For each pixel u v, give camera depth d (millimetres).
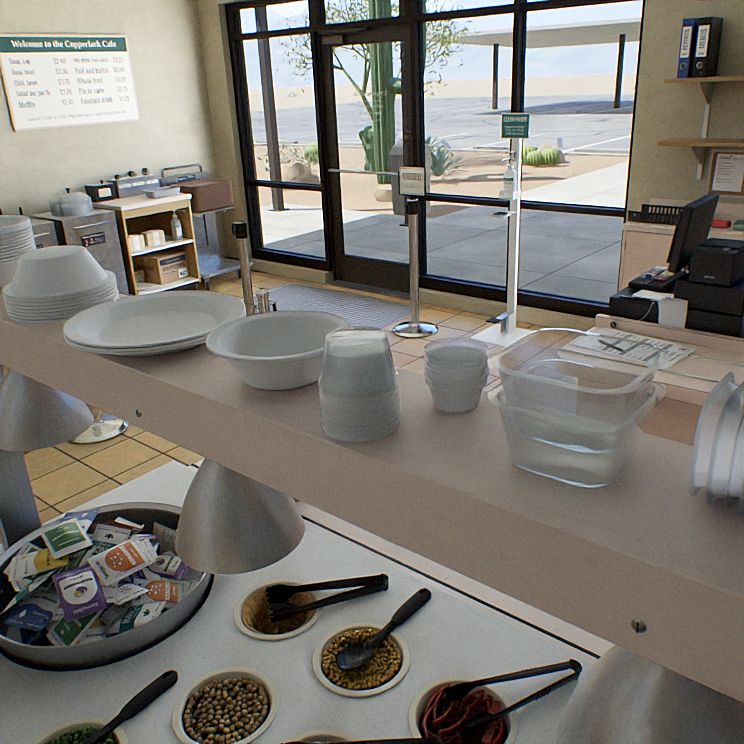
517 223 5001
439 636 1236
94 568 1308
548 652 1191
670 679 530
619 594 501
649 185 4572
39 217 5757
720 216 4347
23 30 5579
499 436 649
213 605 1336
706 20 3843
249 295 4715
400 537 632
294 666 1188
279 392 763
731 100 4128
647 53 4335
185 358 870
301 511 1658
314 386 774
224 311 973
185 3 6583
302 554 1467
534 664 1169
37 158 5864
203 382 798
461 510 573
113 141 6333
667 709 527
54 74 5808
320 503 692
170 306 1021
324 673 1177
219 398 756
